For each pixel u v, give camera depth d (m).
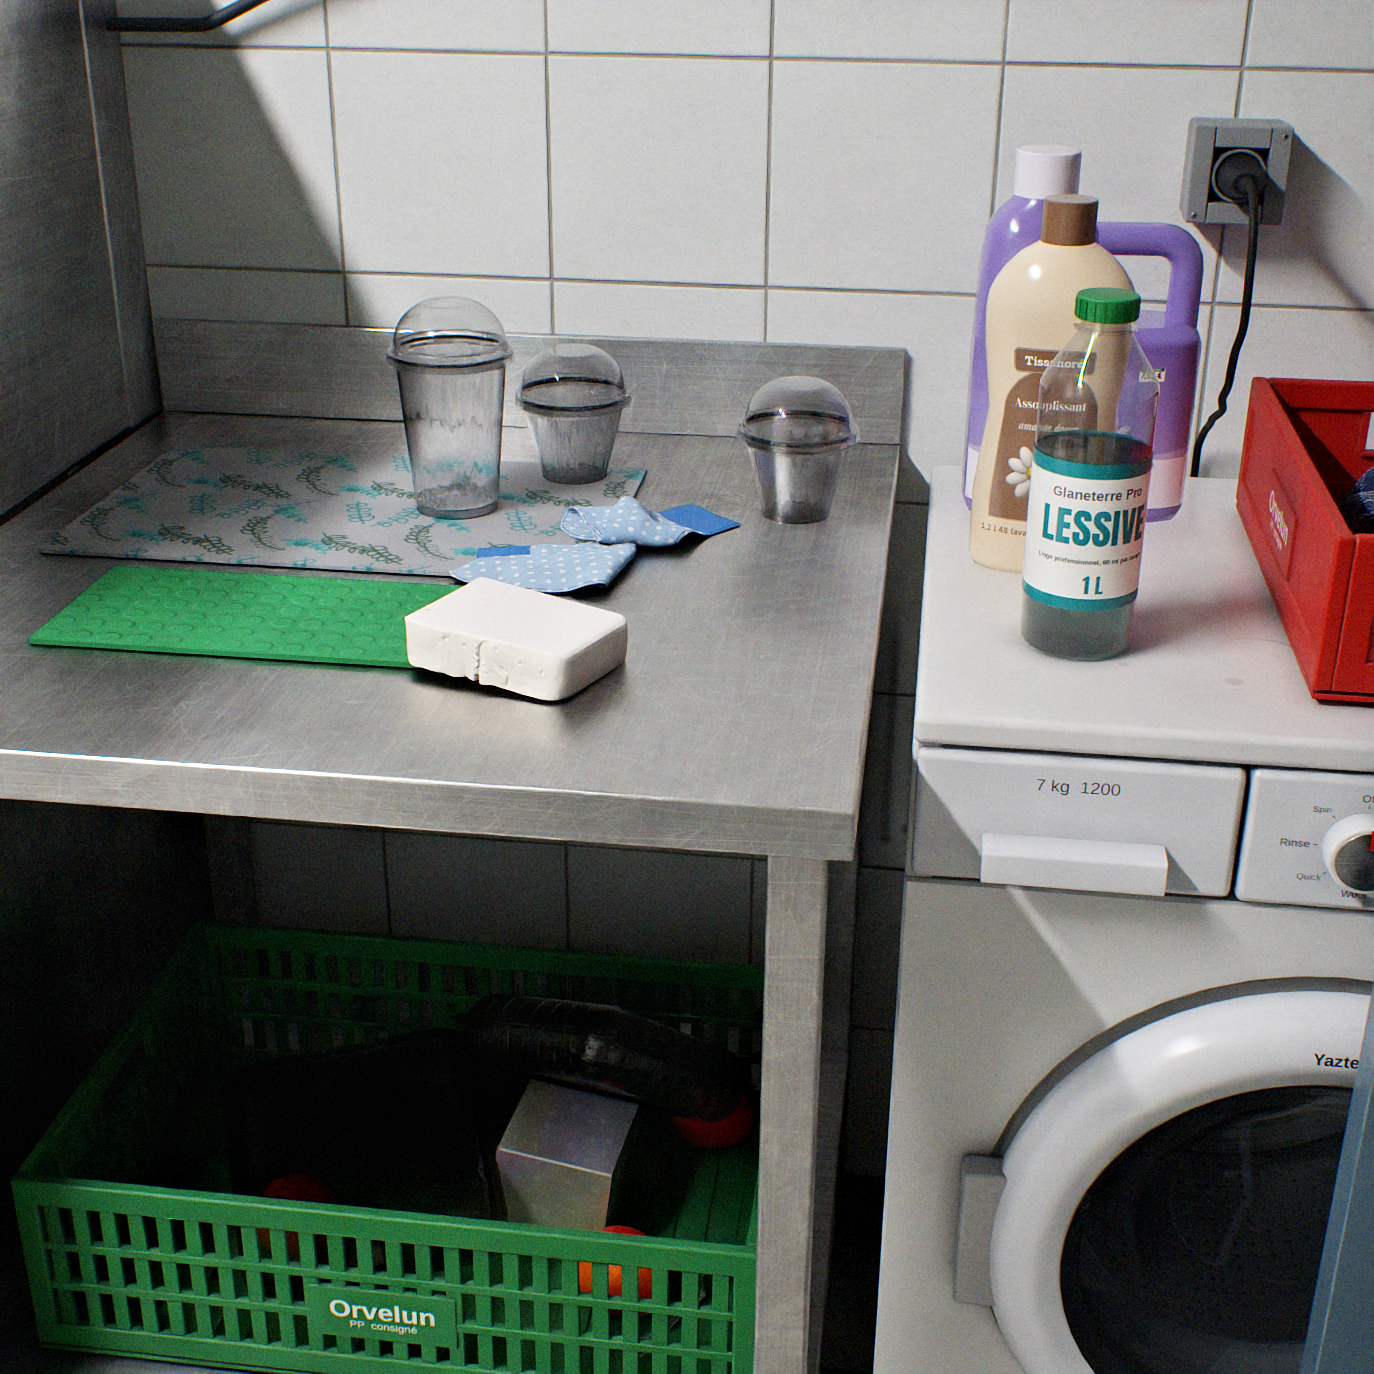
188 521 1.517
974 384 1.542
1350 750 1.189
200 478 1.619
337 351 1.774
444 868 2.009
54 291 1.596
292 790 1.126
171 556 1.442
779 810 1.085
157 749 1.146
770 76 1.626
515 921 2.024
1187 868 1.237
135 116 1.719
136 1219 1.478
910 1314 1.431
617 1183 1.636
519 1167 1.604
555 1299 1.450
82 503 1.568
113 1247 1.493
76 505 1.564
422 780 1.112
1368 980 1.258
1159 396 1.516
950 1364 1.446
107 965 1.788
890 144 1.636
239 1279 1.614
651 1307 1.439
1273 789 1.206
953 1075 1.335
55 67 1.572
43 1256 1.505
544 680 1.207
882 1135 2.073
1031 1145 1.312
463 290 1.743
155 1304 1.515
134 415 1.770
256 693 1.222
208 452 1.688
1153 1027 1.280
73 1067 1.728
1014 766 1.224
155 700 1.211
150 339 1.795
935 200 1.650
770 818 1.088
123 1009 1.831
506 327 1.752
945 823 1.249
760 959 2.000
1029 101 1.605
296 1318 1.576
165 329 1.789
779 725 1.182
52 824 1.655
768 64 1.622
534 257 1.721
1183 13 1.560
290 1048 1.943
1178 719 1.218
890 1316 1.434
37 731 1.168
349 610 1.341
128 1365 1.539
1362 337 1.647
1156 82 1.585
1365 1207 1.175
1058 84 1.596
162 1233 1.480
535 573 1.402
